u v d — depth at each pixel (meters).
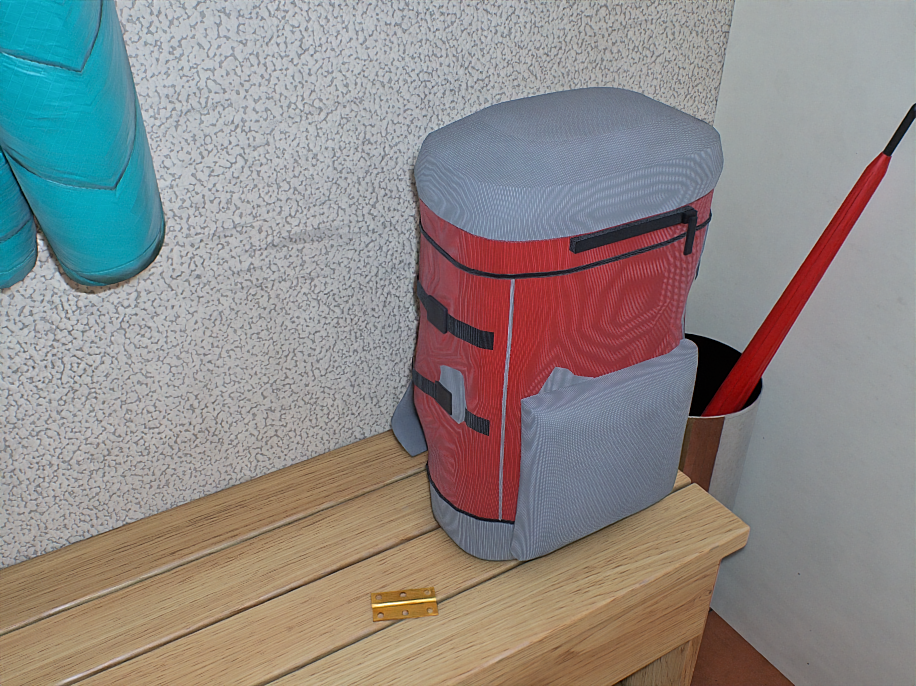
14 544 0.923
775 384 1.218
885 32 0.948
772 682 1.356
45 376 0.855
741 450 1.173
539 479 0.825
